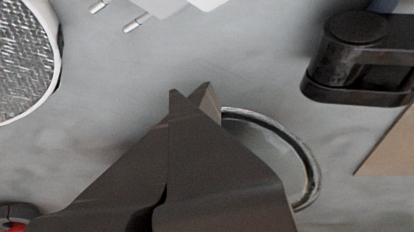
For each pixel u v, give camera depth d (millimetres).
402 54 209
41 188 438
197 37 250
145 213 91
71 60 272
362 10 218
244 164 95
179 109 124
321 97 246
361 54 214
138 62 270
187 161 104
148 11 211
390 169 364
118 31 249
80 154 374
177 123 118
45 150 371
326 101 248
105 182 109
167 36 250
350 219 467
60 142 359
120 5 233
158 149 112
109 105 311
